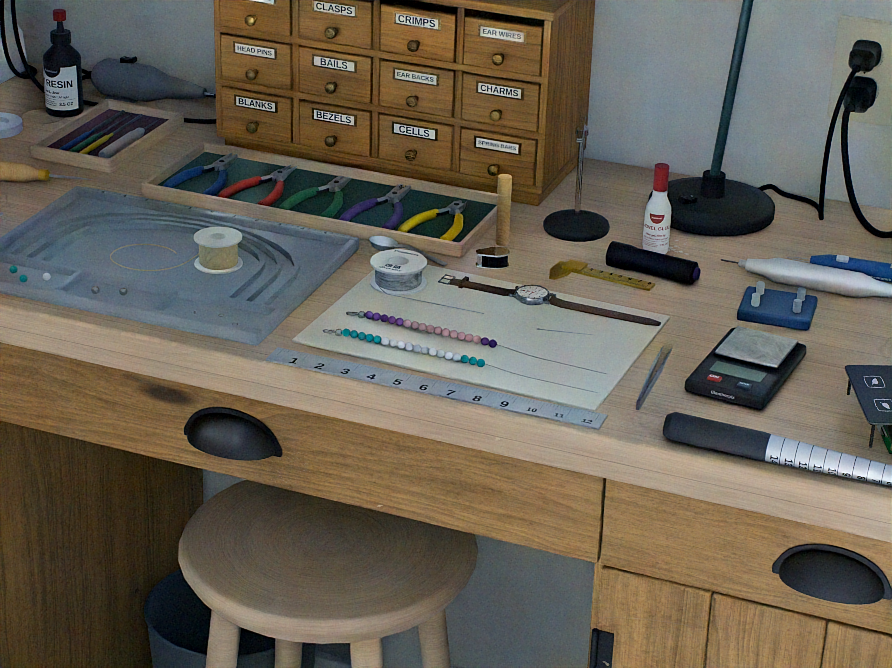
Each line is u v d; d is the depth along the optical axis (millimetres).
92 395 1963
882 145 2190
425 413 1803
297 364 1843
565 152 2225
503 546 2602
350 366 1842
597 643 1850
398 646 2737
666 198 2062
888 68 2146
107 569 2513
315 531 2161
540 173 2164
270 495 2222
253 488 2234
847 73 2165
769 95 2215
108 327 1904
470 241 2079
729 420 1775
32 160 2269
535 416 1771
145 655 2662
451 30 2132
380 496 1881
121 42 2506
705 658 1822
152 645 2563
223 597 2044
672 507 1765
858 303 1995
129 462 2513
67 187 2202
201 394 1911
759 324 1947
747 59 2208
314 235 2080
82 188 2164
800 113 2210
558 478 1797
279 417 1887
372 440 1858
